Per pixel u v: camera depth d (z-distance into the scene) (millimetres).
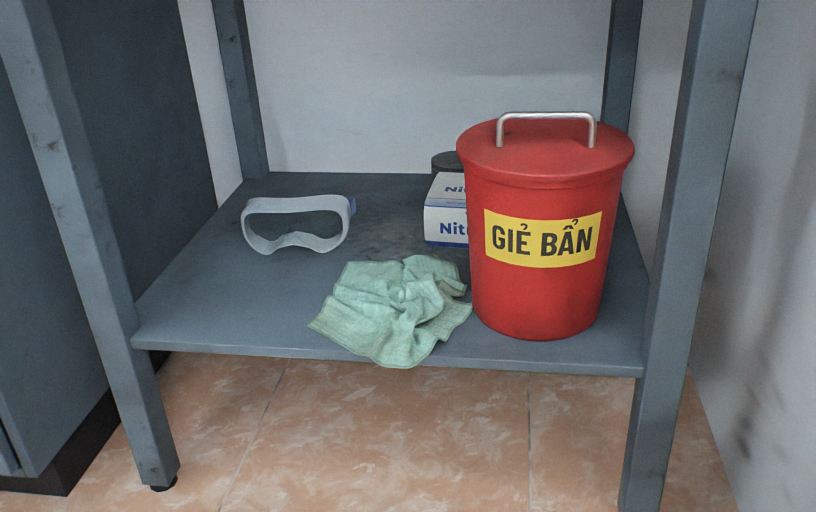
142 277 1063
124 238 1010
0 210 761
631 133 1170
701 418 981
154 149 1087
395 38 1153
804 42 691
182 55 1170
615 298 819
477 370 1100
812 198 662
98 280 745
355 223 1033
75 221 711
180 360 1163
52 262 851
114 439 1003
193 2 1176
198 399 1072
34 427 827
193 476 932
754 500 789
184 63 1178
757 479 782
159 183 1106
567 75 1140
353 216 1055
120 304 773
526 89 1161
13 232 782
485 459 933
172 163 1147
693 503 852
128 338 792
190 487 915
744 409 831
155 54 1082
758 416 785
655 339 673
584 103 1158
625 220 997
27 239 805
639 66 1115
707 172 584
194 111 1221
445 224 934
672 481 884
